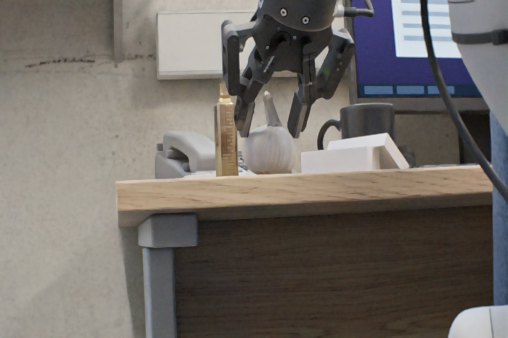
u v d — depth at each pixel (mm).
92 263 1452
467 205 1332
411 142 1565
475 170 823
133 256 1465
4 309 1420
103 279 1453
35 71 1457
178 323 1298
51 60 1463
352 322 1344
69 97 1464
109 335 1448
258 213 1049
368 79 1320
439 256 1377
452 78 1354
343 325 1341
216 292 1311
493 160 691
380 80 1325
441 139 1576
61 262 1443
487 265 1391
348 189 799
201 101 1503
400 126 1563
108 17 1485
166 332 1156
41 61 1460
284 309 1327
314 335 1332
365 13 797
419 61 1345
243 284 1319
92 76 1474
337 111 1544
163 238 846
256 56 807
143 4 1498
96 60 1477
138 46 1491
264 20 761
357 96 1313
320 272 1341
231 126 872
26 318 1425
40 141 1451
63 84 1464
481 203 1254
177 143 1254
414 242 1371
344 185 799
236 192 781
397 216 1369
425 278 1370
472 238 1389
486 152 1450
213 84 1509
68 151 1458
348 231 1353
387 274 1359
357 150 916
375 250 1359
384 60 1331
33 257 1435
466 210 1390
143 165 1478
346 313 1344
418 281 1368
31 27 1461
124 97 1481
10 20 1455
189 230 851
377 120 1114
